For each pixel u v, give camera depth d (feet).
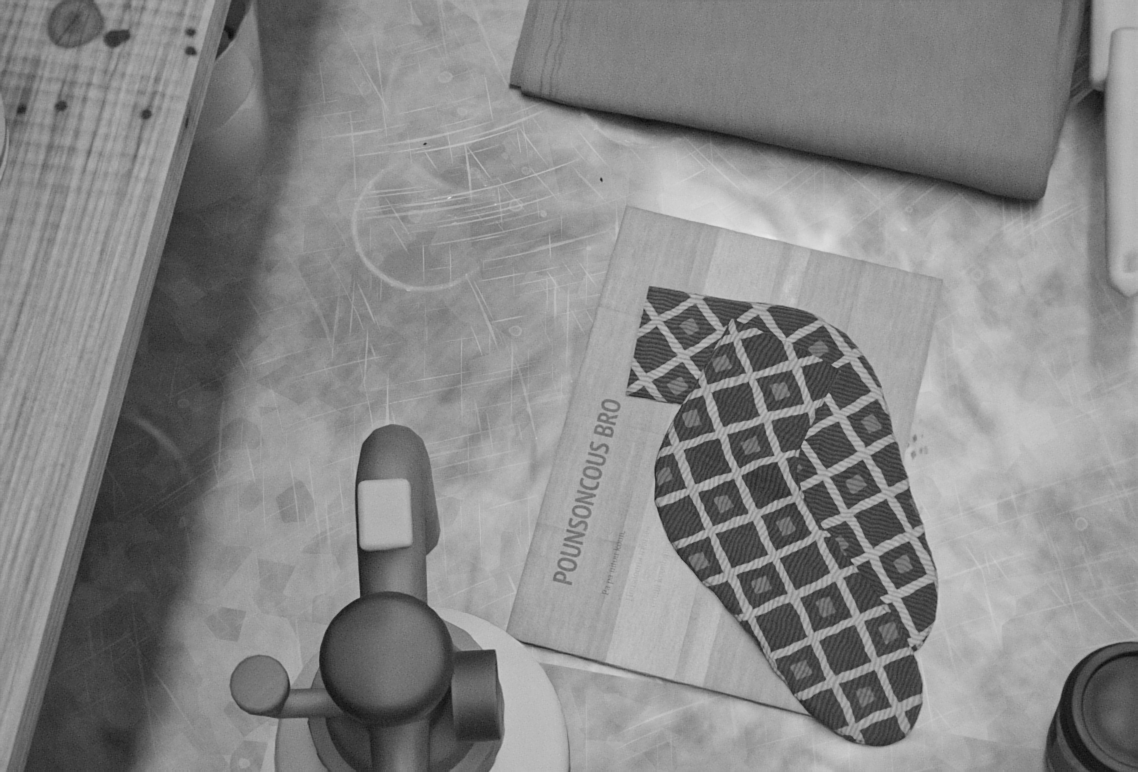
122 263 2.154
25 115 2.215
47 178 2.189
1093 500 3.522
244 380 3.624
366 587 2.575
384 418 3.595
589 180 3.745
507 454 3.569
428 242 3.709
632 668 3.418
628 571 3.475
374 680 2.389
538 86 3.771
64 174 2.190
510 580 3.492
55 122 2.211
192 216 3.734
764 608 3.429
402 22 3.864
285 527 3.530
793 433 3.533
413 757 2.500
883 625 3.419
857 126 3.660
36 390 2.107
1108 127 3.521
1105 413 3.576
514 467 3.560
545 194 3.737
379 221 3.724
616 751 3.389
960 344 3.624
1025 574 3.480
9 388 2.108
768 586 3.447
